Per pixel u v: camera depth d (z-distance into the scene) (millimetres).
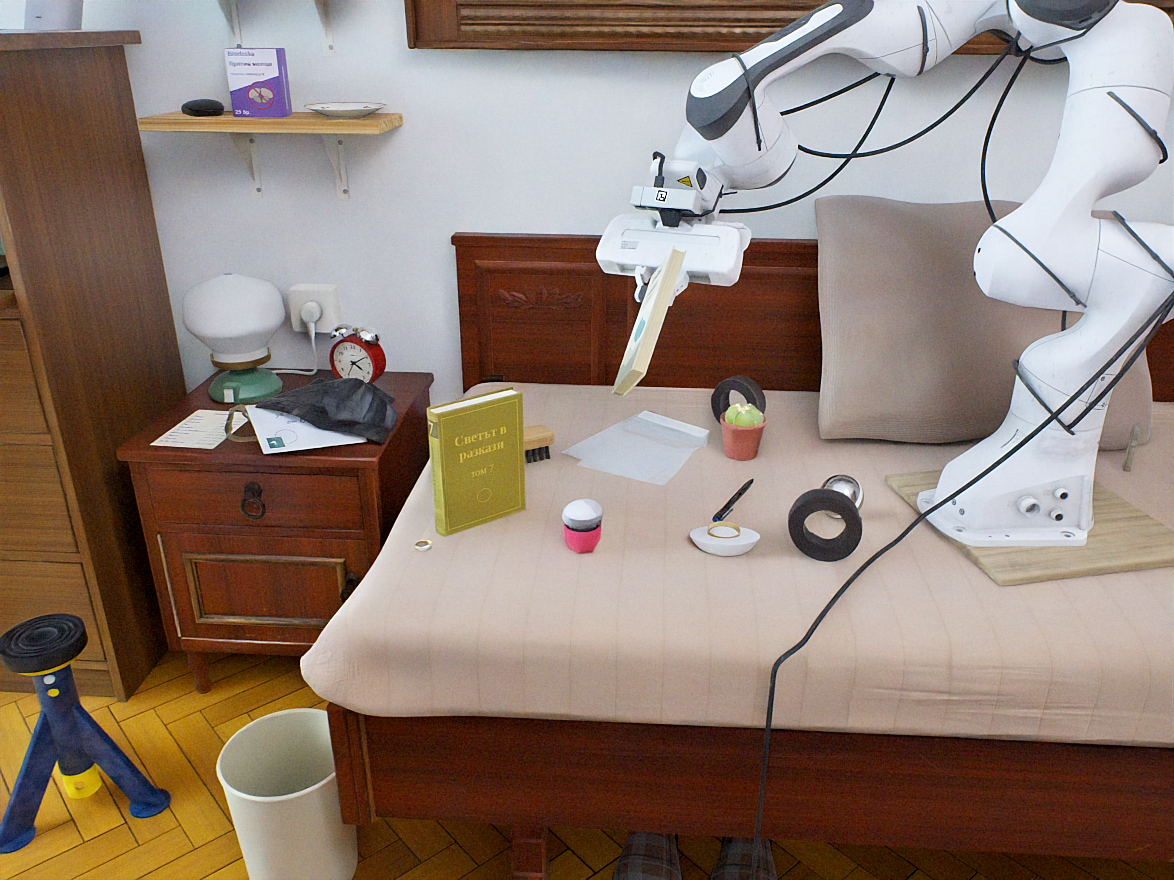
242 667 1803
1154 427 1578
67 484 1529
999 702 1043
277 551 1570
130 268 1673
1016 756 1099
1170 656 1024
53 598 1624
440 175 1703
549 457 1450
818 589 1124
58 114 1460
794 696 1058
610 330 1749
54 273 1463
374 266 1780
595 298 1723
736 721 1077
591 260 1698
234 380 1686
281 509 1536
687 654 1048
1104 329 1119
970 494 1211
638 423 1570
